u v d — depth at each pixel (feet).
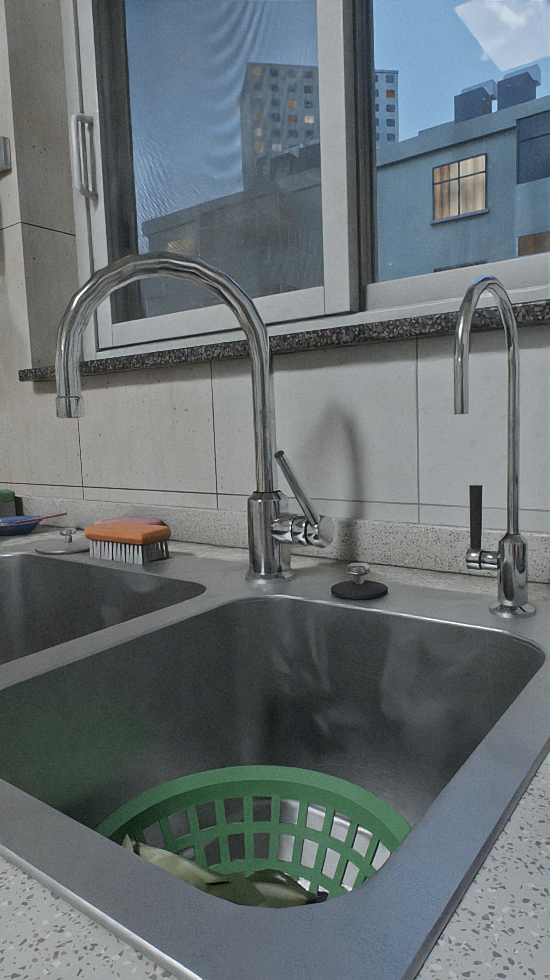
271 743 2.007
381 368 2.354
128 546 2.550
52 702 1.454
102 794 1.560
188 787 1.622
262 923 0.693
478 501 1.758
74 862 0.801
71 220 3.823
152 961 0.660
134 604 2.409
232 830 1.616
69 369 1.943
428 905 0.709
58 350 1.940
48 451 3.648
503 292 1.538
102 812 1.558
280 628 1.989
